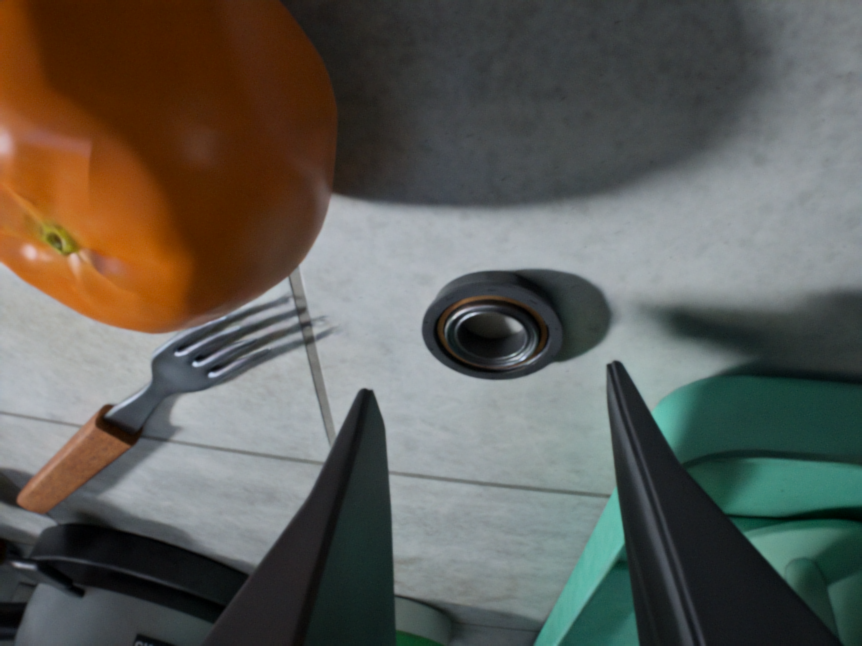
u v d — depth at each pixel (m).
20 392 0.214
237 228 0.076
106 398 0.207
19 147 0.062
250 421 0.205
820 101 0.096
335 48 0.101
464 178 0.120
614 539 0.181
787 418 0.134
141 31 0.062
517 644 0.397
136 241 0.071
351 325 0.159
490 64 0.101
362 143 0.116
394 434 0.198
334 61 0.103
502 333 0.154
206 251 0.075
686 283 0.133
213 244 0.075
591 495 0.215
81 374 0.197
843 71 0.091
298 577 0.087
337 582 0.093
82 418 0.223
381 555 0.115
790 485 0.180
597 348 0.153
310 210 0.088
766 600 0.070
